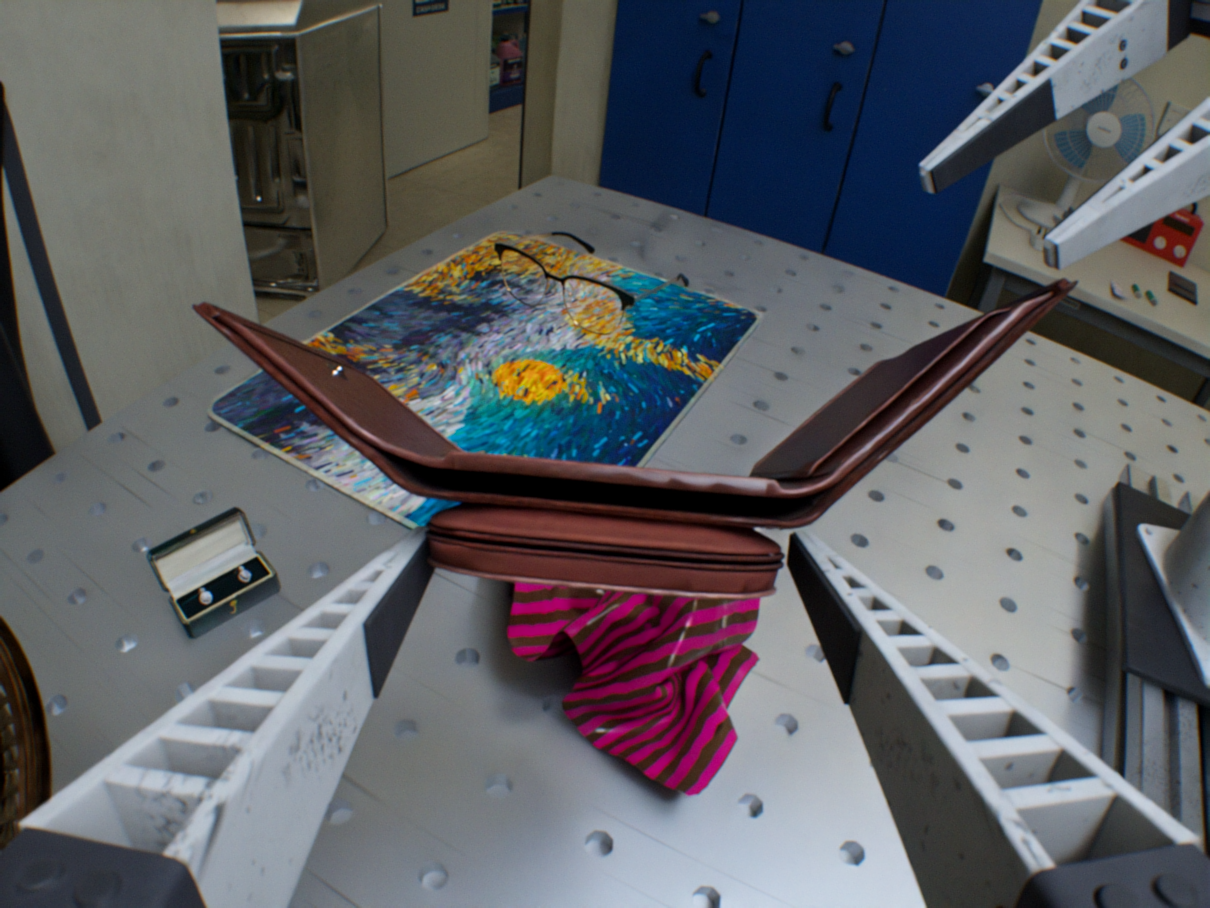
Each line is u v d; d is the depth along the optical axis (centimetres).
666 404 54.4
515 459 14.7
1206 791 31.4
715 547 13.8
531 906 27.9
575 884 28.8
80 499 41.5
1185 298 134.0
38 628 34.1
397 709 34.2
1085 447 57.3
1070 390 64.3
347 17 197.6
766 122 154.1
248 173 203.3
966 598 43.1
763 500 19.8
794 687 37.4
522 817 30.9
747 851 30.5
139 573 38.0
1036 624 41.9
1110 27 17.1
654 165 173.1
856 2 129.9
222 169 90.2
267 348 14.6
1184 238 147.9
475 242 72.9
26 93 61.5
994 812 6.9
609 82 172.4
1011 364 66.3
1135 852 6.0
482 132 371.0
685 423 53.4
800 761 34.1
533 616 36.4
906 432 14.1
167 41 73.6
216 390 51.1
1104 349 183.0
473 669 36.4
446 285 64.9
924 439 55.2
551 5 205.3
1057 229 15.2
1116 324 129.3
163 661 34.1
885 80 136.5
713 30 147.3
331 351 55.6
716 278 71.9
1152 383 180.0
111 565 38.1
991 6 117.5
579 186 87.7
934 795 8.4
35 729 19.8
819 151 152.2
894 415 15.3
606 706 32.9
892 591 43.0
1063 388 64.3
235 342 14.0
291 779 8.7
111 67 68.8
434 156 344.1
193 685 33.6
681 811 31.8
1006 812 6.9
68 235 73.6
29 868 5.5
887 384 18.3
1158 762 30.2
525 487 24.0
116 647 34.2
